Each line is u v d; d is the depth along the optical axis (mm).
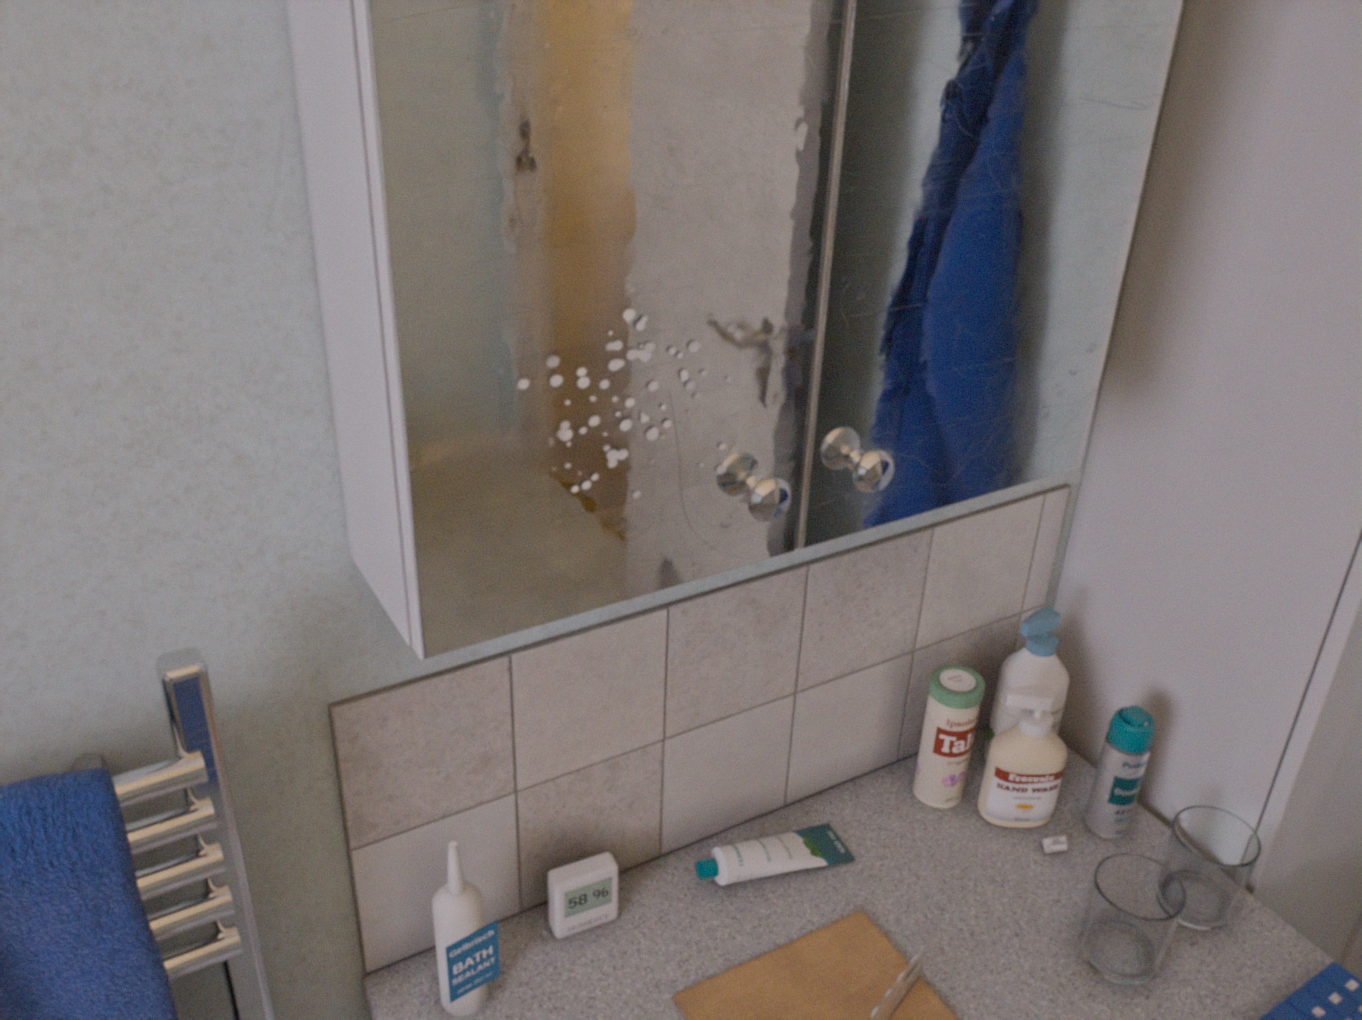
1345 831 1345
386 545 821
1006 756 1272
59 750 883
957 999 1127
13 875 775
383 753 1023
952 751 1301
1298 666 1161
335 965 1114
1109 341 1269
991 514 1286
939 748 1304
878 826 1313
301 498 890
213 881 891
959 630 1349
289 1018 1115
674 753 1204
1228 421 1167
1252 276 1111
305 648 949
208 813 851
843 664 1274
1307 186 1047
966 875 1257
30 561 812
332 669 970
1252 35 1059
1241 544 1186
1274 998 1139
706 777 1245
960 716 1278
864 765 1372
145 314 779
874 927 1191
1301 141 1043
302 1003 1114
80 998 847
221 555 879
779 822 1314
